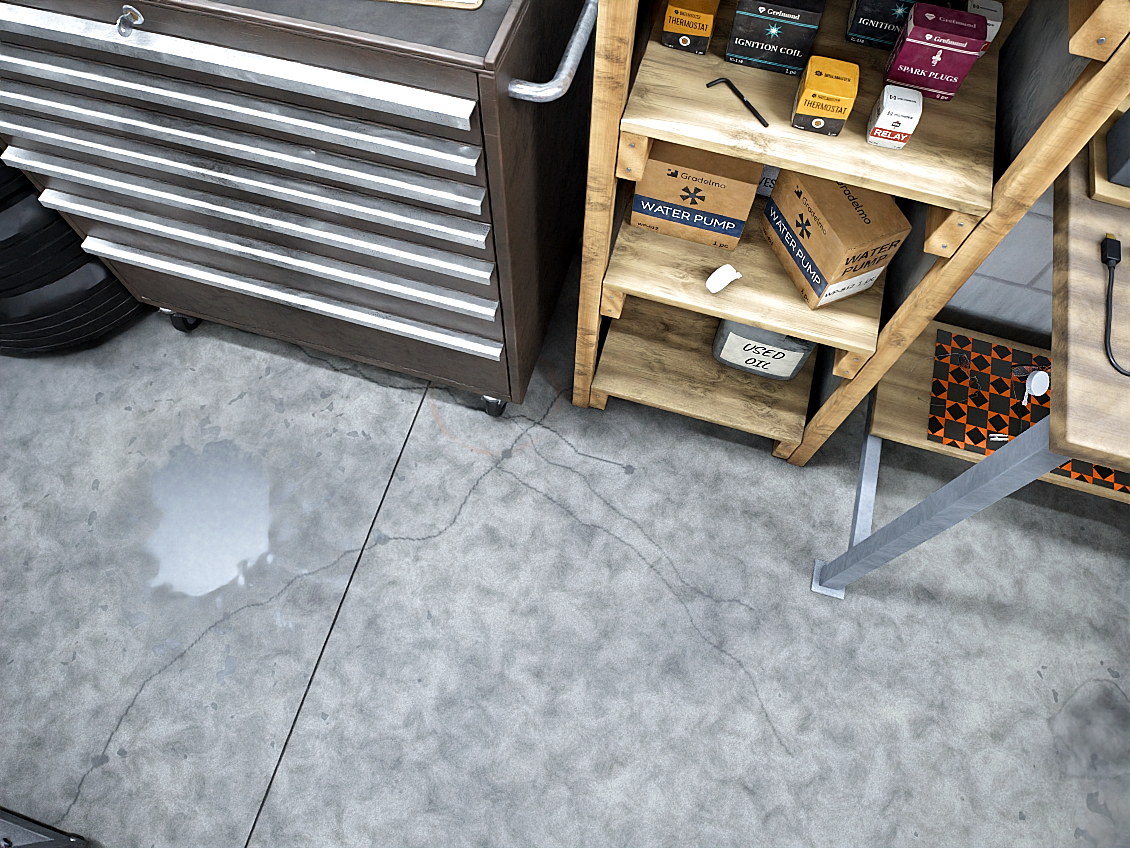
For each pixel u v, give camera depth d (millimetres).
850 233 1109
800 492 1671
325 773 1431
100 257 1541
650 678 1510
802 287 1249
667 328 1696
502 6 851
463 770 1438
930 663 1527
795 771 1444
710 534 1631
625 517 1643
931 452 1714
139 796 1408
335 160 1016
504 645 1532
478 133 905
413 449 1700
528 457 1696
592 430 1724
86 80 979
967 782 1437
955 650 1538
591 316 1377
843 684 1509
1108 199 894
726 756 1453
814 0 896
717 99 955
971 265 987
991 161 922
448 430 1720
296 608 1556
